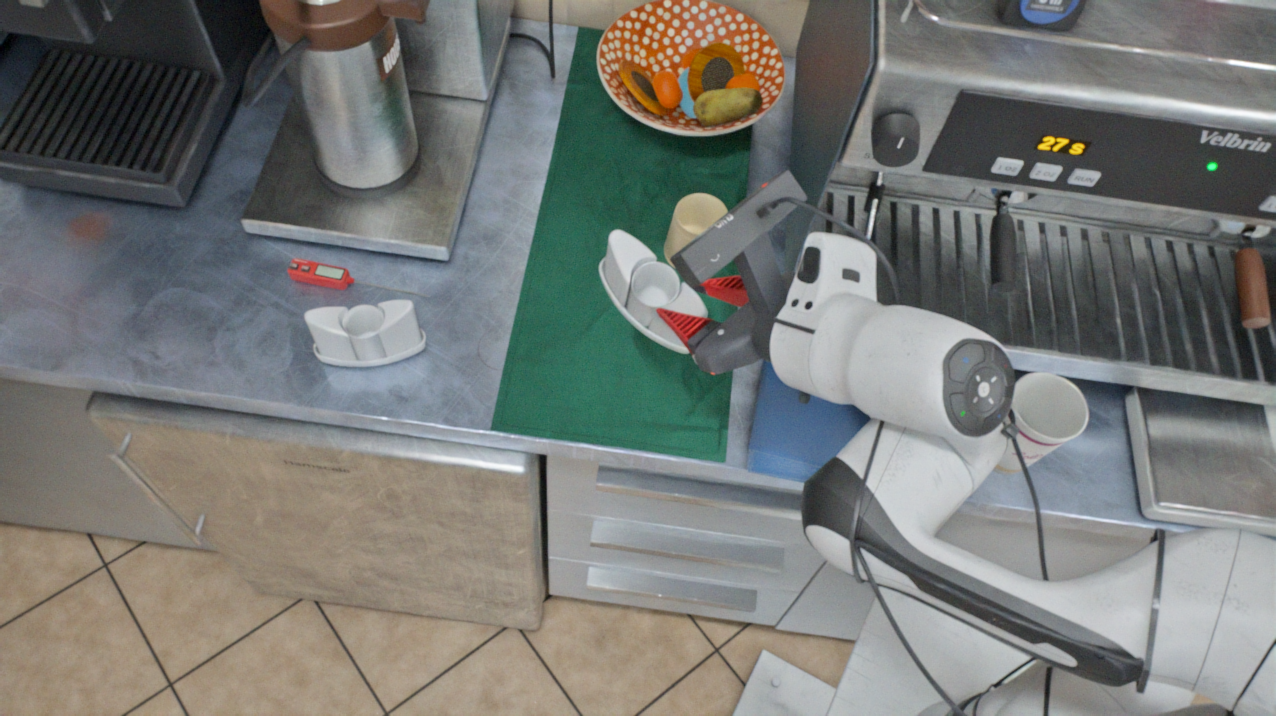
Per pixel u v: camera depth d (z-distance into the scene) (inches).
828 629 72.26
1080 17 37.24
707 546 57.95
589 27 61.18
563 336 49.71
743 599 65.72
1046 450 44.30
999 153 38.12
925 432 27.14
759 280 30.80
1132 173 38.22
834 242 30.00
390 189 51.08
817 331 28.95
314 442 48.18
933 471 28.04
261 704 73.04
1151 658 23.57
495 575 63.63
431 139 53.53
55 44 52.53
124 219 51.27
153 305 48.82
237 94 56.19
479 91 54.40
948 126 37.21
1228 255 50.07
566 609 78.33
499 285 51.01
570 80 58.74
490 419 47.10
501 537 56.80
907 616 50.61
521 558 59.82
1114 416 49.89
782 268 52.98
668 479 50.15
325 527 59.11
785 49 60.83
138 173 49.07
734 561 57.65
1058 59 35.97
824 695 76.02
